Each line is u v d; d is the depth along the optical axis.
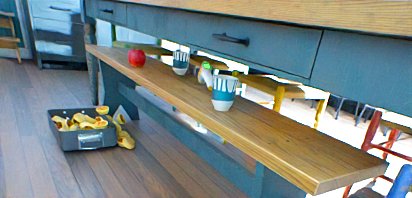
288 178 0.617
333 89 0.538
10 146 1.429
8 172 1.226
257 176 0.746
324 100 1.626
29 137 1.549
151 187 1.293
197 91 1.094
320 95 1.585
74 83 2.683
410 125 1.187
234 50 0.746
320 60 0.549
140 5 1.170
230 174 1.021
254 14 0.585
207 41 0.835
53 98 2.197
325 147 0.744
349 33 0.495
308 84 0.582
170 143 1.768
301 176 0.587
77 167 1.349
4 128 1.600
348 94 0.516
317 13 0.471
